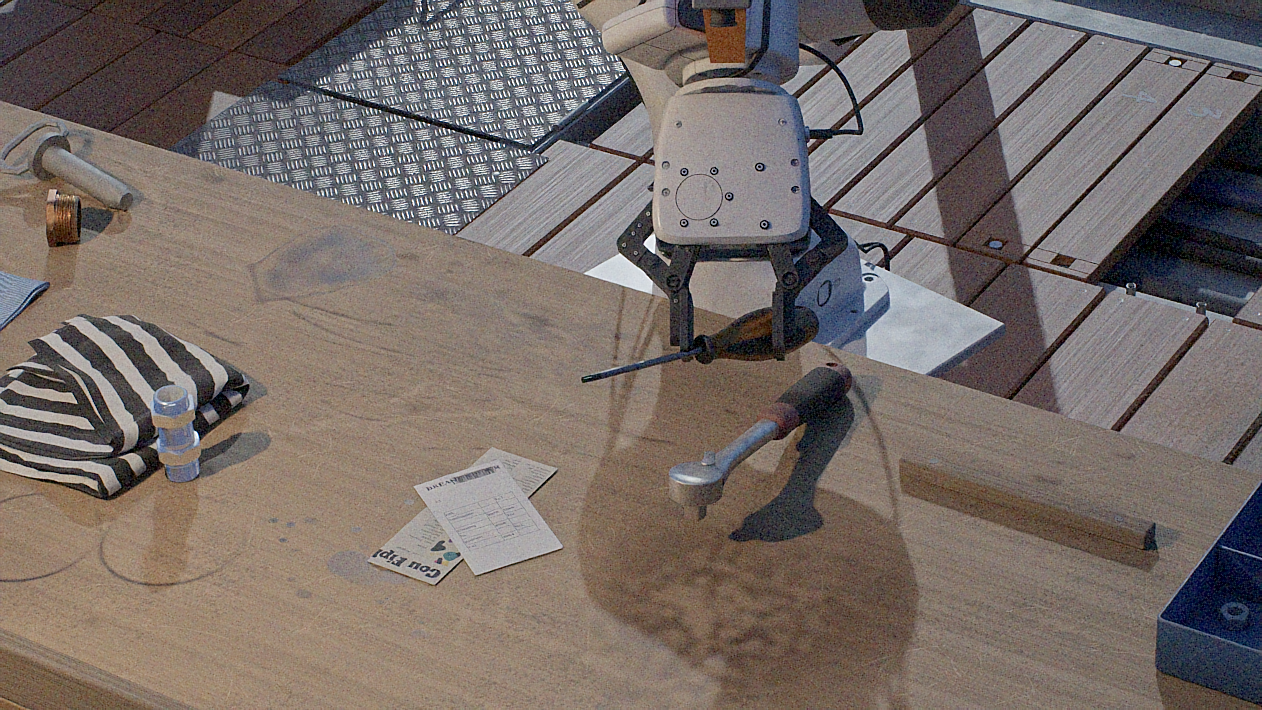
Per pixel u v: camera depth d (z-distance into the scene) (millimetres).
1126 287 3968
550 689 2052
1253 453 3618
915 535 2176
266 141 4395
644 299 2466
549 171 4287
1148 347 3823
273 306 2488
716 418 2316
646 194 4216
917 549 2162
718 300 2503
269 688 2069
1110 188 4163
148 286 2526
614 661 2073
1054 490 2214
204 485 2277
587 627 2107
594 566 2166
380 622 2124
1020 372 3791
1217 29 4539
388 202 4225
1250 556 2067
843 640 2079
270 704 2054
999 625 2084
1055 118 4337
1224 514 2178
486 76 4527
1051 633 2074
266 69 4599
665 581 2146
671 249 1938
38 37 4733
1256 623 2065
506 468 2272
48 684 2034
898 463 2253
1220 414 3690
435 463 2285
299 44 4665
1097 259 4009
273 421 2345
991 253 4037
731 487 2238
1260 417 3684
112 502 2265
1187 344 3830
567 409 2337
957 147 4282
